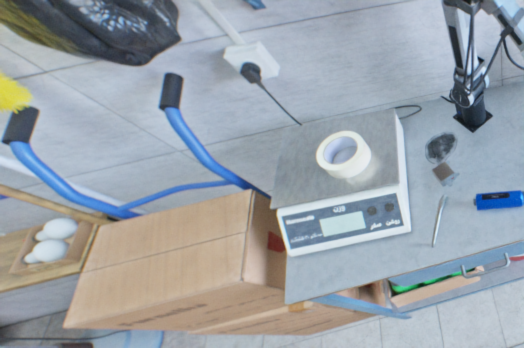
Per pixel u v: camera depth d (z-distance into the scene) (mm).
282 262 754
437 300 1240
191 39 578
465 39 628
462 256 692
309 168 681
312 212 653
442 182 749
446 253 686
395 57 760
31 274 785
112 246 637
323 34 655
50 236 788
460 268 784
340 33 665
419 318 1386
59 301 1274
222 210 685
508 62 884
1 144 625
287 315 897
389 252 685
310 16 615
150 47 508
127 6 458
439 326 1370
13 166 621
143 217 673
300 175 671
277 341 1324
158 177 850
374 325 1367
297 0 581
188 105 693
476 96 768
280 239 770
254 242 674
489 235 708
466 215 732
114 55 488
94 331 1222
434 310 1405
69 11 416
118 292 590
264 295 727
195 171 876
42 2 402
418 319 1384
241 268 621
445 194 760
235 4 553
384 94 851
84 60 546
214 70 644
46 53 517
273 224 757
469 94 639
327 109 834
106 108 637
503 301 1428
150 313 618
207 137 787
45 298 1218
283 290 734
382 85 822
